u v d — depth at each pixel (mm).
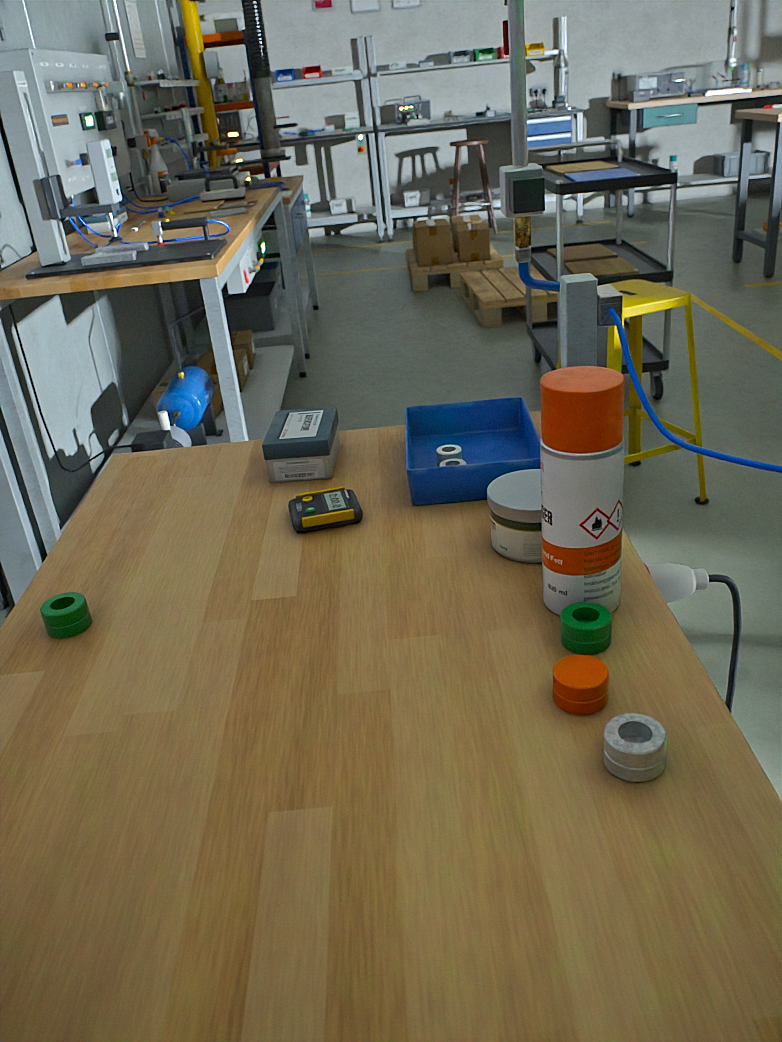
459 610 759
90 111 2884
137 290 3756
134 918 503
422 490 938
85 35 3370
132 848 551
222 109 5205
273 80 7556
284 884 515
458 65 7228
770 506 2650
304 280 6375
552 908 483
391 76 7578
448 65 7226
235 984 460
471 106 7711
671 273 3281
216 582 842
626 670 664
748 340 4131
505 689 658
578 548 697
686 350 4082
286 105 7650
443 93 7655
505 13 7391
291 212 4286
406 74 7575
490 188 8030
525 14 7400
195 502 1013
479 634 724
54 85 2510
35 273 2199
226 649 739
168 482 1073
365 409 3765
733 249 5597
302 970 464
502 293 4818
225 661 724
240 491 1029
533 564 817
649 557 2451
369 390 3989
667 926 467
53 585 867
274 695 677
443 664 693
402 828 546
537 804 553
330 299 5735
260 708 665
